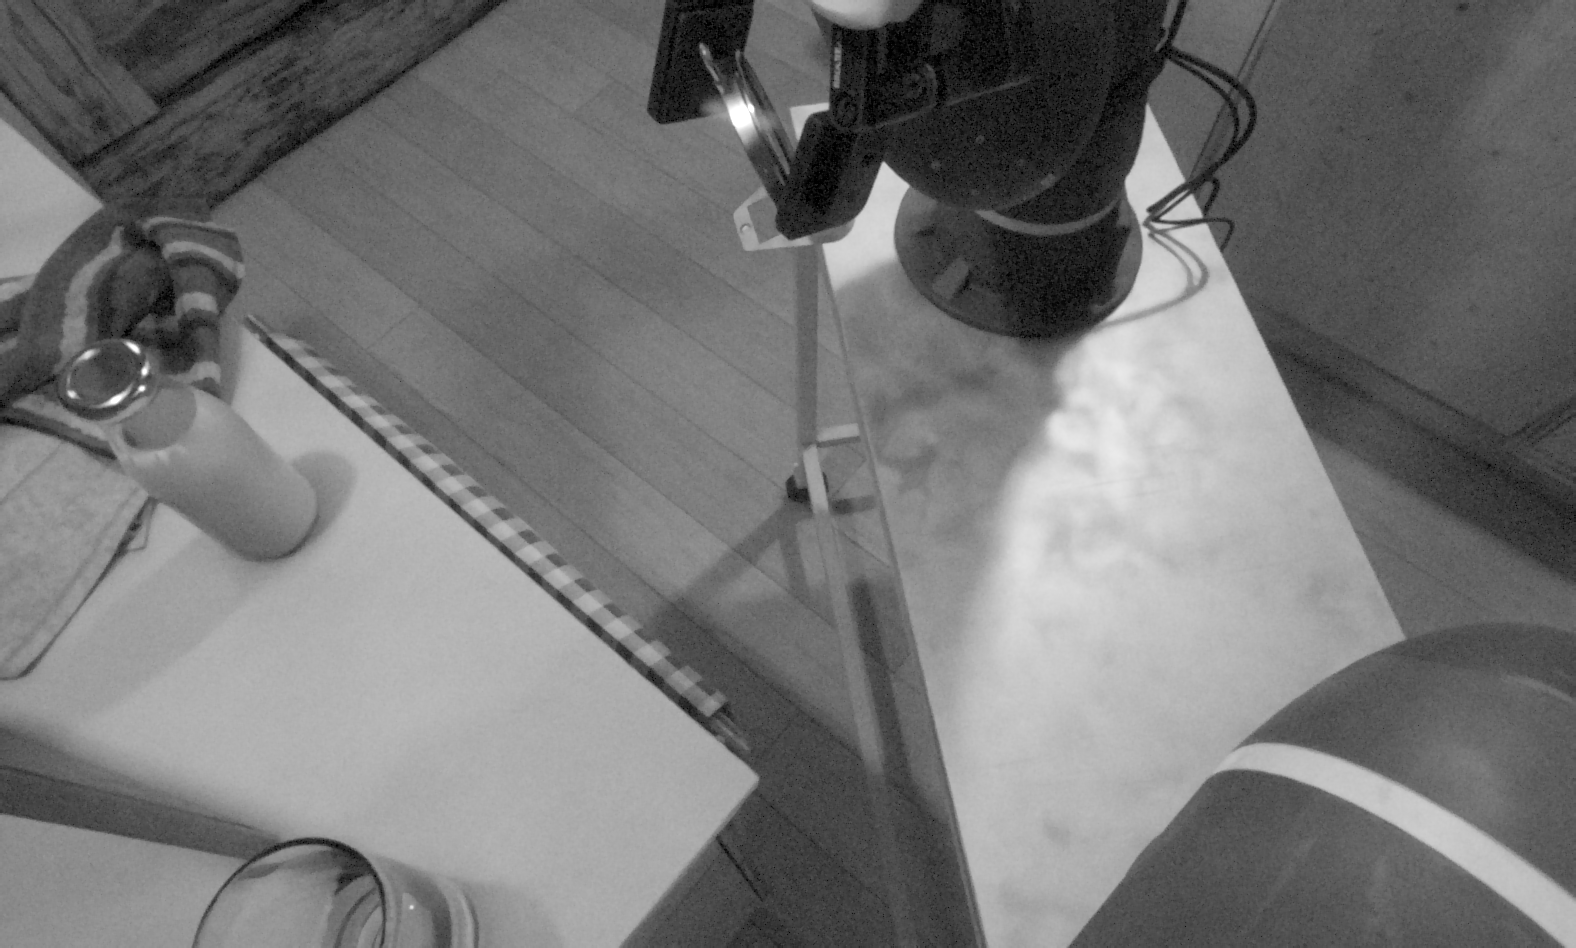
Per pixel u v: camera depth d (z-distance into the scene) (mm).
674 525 1607
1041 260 746
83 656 571
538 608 578
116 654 571
